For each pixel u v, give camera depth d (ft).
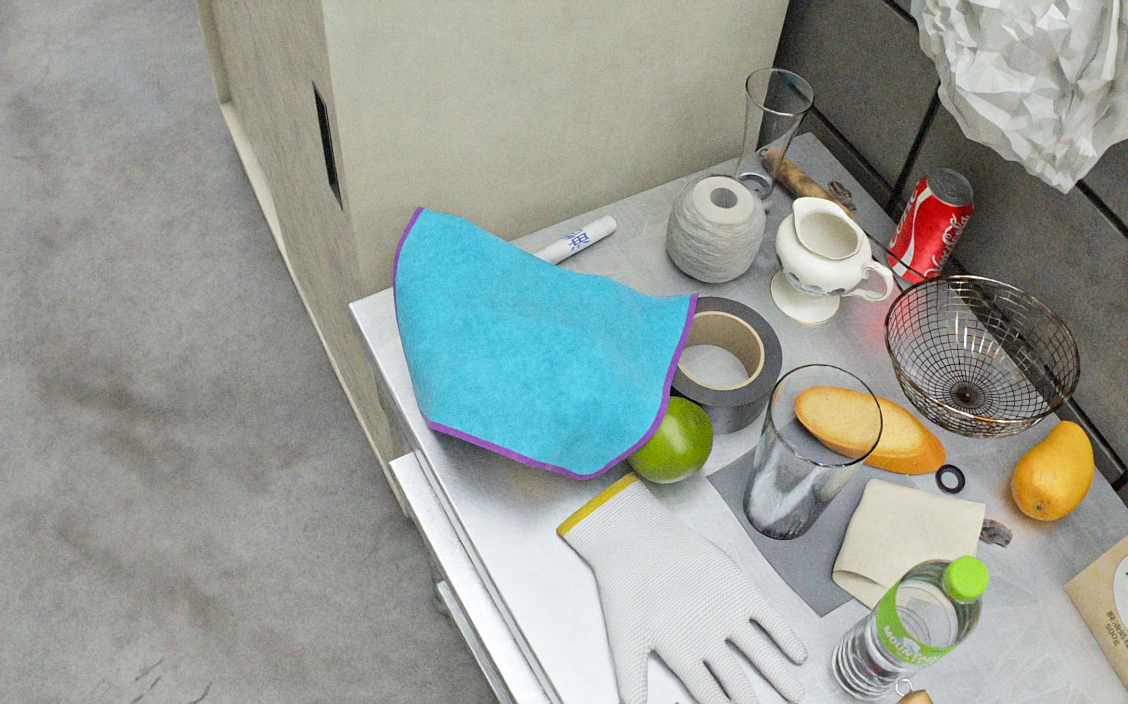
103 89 7.240
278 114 3.932
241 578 5.017
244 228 6.457
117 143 6.878
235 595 4.955
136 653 4.683
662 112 3.491
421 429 2.704
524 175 3.371
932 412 2.796
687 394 2.649
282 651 4.801
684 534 2.500
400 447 4.373
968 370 2.943
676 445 2.482
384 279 3.405
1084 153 2.259
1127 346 2.605
